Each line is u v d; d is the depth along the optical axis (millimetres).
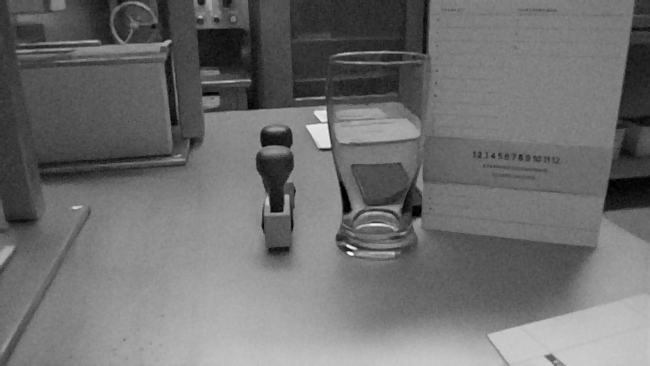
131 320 361
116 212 544
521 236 468
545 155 439
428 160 472
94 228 507
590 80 412
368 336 340
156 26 2012
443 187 476
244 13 2617
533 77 424
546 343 327
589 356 314
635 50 3082
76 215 517
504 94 435
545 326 344
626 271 411
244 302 381
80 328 352
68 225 494
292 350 328
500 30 421
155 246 468
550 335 335
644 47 3087
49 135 668
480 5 420
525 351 320
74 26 2491
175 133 820
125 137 687
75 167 668
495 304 372
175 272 423
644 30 2538
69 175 660
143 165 683
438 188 478
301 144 777
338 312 367
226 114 982
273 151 441
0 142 477
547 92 424
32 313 370
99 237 487
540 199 453
